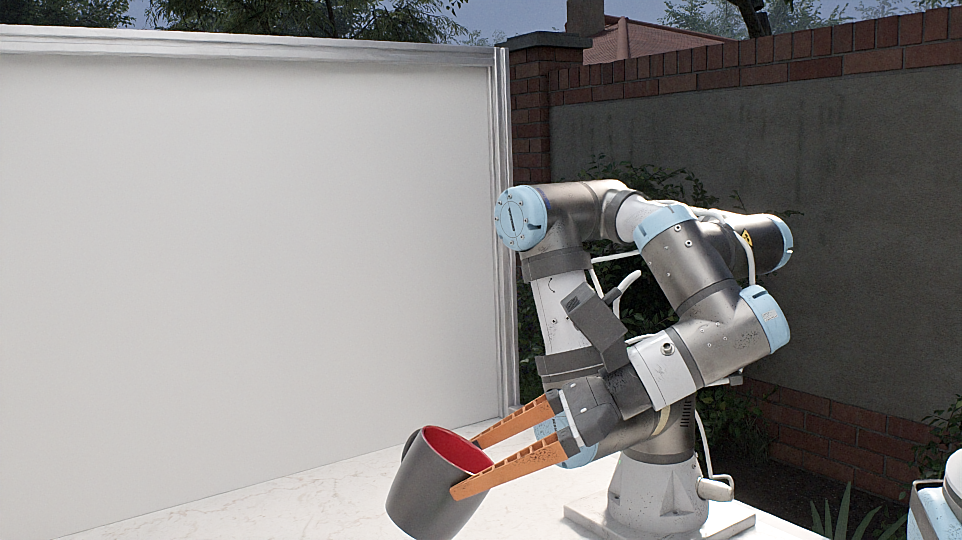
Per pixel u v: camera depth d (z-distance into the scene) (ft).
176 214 3.330
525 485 3.554
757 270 2.488
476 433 4.238
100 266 3.176
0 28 2.795
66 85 3.029
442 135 4.064
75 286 3.129
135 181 3.219
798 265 10.073
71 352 3.146
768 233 2.484
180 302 3.381
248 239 3.527
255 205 3.528
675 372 2.166
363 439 3.989
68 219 3.087
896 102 8.730
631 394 2.194
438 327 4.182
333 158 3.724
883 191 8.990
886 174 8.935
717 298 2.196
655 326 9.106
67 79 3.028
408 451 2.300
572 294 2.304
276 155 3.559
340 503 3.439
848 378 9.656
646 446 2.976
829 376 9.879
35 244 3.027
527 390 9.392
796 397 10.317
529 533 3.104
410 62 3.811
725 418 8.508
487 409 4.439
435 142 4.044
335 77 3.684
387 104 3.859
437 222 4.105
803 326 10.117
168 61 3.241
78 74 3.049
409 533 2.220
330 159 3.716
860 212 9.263
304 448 3.802
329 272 3.778
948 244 8.437
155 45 3.118
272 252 3.599
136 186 3.223
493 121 4.197
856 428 9.648
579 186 2.935
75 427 3.185
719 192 11.010
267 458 3.695
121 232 3.209
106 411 3.250
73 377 3.160
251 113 3.471
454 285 4.212
